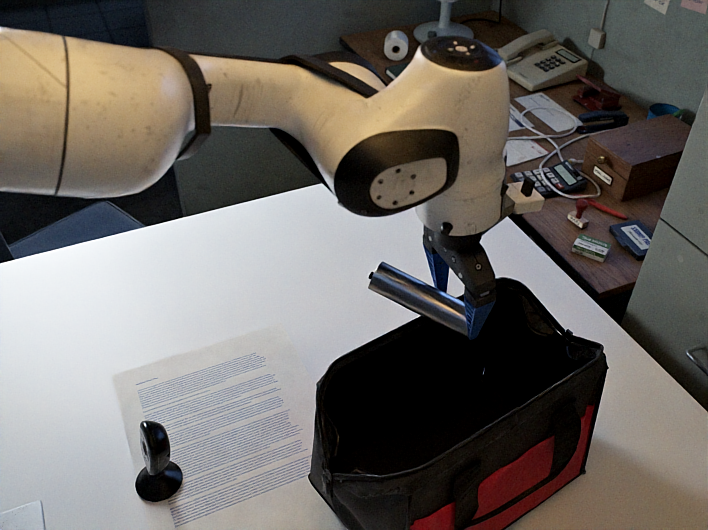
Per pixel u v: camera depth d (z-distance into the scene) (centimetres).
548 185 169.3
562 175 172.8
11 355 118.5
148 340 121.3
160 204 292.2
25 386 113.4
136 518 96.1
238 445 105.1
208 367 116.7
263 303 128.4
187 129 57.5
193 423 108.1
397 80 58.8
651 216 163.4
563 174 173.0
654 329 131.0
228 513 96.8
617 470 102.4
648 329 132.5
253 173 265.8
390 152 56.7
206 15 222.3
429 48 58.4
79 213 210.7
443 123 58.3
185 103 51.9
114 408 110.2
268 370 116.3
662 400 112.1
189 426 107.7
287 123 66.0
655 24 193.0
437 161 58.4
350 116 58.8
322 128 60.7
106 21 439.3
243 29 230.0
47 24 435.0
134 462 102.8
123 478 100.8
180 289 131.1
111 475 101.2
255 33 232.5
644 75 201.4
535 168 178.6
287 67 63.6
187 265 136.4
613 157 165.5
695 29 181.2
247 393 112.6
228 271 135.1
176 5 216.7
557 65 213.0
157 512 96.8
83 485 99.9
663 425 108.5
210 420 108.6
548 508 97.7
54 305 127.7
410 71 58.3
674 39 188.3
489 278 71.3
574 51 226.5
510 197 72.7
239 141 254.9
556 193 168.8
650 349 133.5
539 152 183.3
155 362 117.4
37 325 123.8
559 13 228.5
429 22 243.8
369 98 59.3
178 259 137.7
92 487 99.7
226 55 61.1
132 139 47.1
